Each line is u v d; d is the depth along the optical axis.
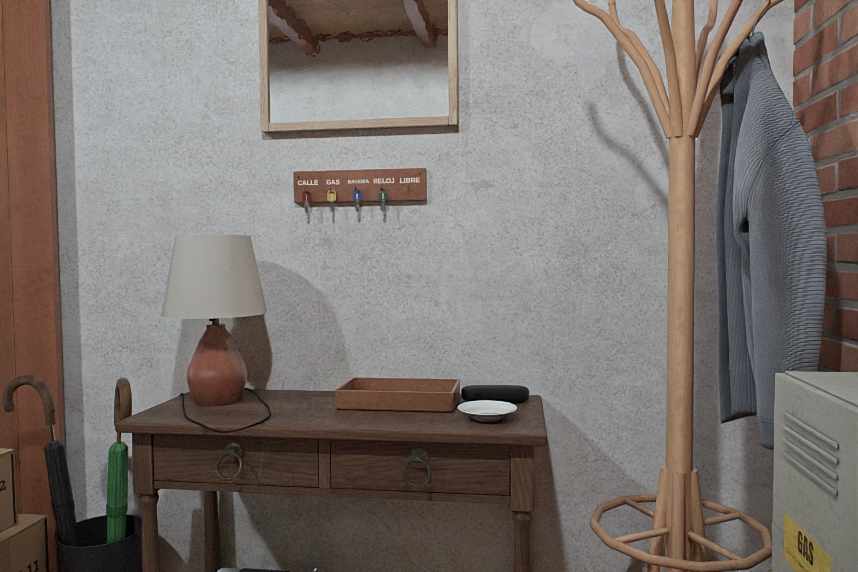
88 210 1.752
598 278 1.578
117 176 1.736
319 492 1.349
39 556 1.563
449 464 1.309
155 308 1.739
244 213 1.692
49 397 1.577
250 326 1.705
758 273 1.159
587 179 1.570
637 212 1.558
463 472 1.306
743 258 1.224
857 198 1.214
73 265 1.766
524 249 1.599
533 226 1.593
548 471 1.616
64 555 1.560
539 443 1.256
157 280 1.734
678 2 1.235
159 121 1.713
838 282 1.288
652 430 1.577
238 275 1.485
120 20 1.714
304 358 1.689
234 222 1.697
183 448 1.386
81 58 1.734
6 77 1.699
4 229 1.721
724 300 1.272
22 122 1.699
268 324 1.698
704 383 1.555
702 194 1.536
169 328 1.736
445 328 1.635
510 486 1.350
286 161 1.670
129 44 1.714
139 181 1.728
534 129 1.582
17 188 1.710
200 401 1.511
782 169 1.187
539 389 1.610
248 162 1.684
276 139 1.671
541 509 1.623
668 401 1.280
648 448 1.580
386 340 1.657
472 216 1.612
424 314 1.640
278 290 1.690
